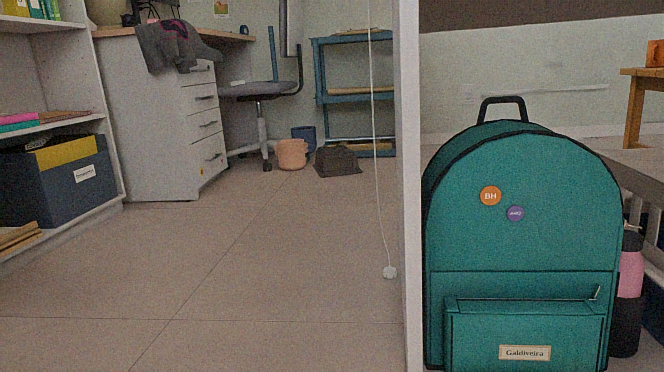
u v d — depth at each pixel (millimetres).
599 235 654
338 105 2712
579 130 2554
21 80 1622
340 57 2625
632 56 2408
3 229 1351
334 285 1086
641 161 901
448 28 1070
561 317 653
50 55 1671
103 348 903
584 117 2535
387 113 2685
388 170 2153
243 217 1633
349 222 1501
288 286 1098
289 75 2699
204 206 1802
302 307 999
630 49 2400
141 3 2394
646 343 795
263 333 912
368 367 788
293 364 811
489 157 642
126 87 1766
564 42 2434
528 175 640
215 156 2036
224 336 912
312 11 2570
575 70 2469
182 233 1517
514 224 665
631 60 2415
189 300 1067
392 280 1089
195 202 1867
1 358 895
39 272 1290
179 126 1785
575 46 2433
